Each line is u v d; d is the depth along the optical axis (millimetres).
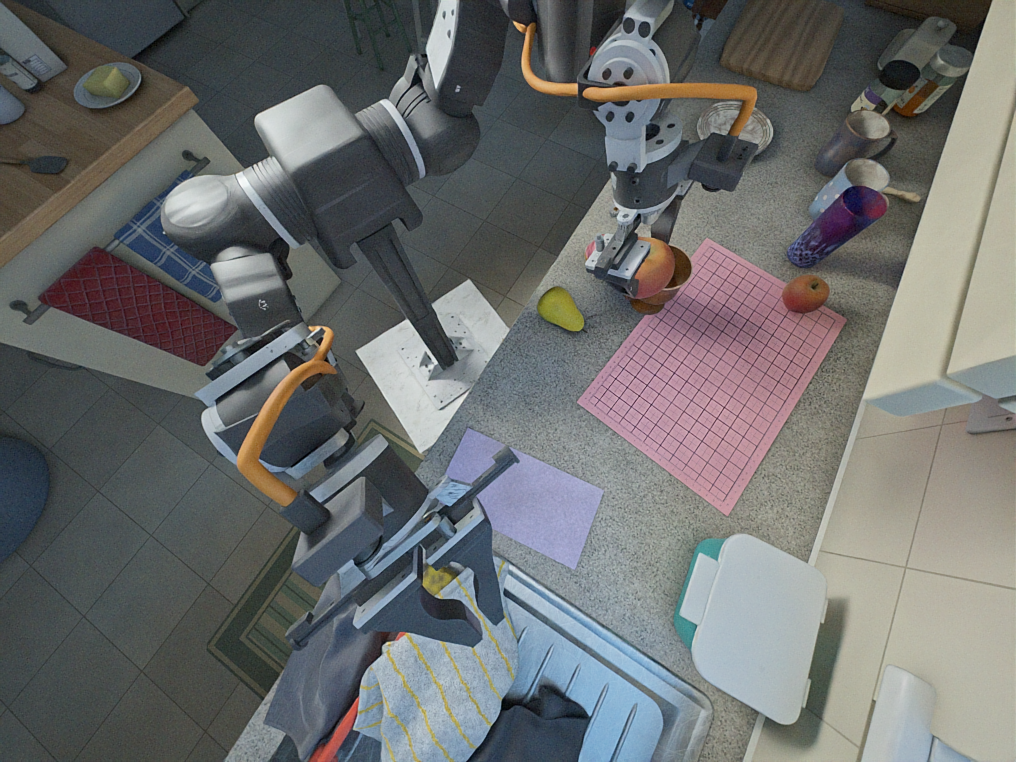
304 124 416
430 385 1112
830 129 832
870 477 541
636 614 542
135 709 1272
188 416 1601
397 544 218
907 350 166
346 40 2375
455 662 494
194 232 400
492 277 1785
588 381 658
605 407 639
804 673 424
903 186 777
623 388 649
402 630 226
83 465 1545
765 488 593
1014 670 308
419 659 479
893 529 468
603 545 573
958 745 316
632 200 314
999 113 193
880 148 811
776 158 809
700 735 493
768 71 873
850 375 649
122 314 1008
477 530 227
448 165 523
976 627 345
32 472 1480
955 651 350
